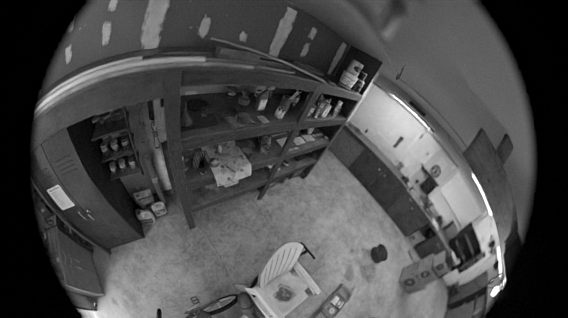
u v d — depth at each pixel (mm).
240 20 940
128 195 1285
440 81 648
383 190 3520
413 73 1062
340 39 1716
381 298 1797
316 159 2919
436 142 2640
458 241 2134
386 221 3331
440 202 2774
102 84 285
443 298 1706
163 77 512
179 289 1158
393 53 972
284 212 2551
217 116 1126
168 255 1384
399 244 2916
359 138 3731
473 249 1582
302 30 1340
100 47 301
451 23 128
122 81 365
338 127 2435
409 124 3107
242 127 1139
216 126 1043
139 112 945
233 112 1220
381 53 1266
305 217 2630
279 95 1888
